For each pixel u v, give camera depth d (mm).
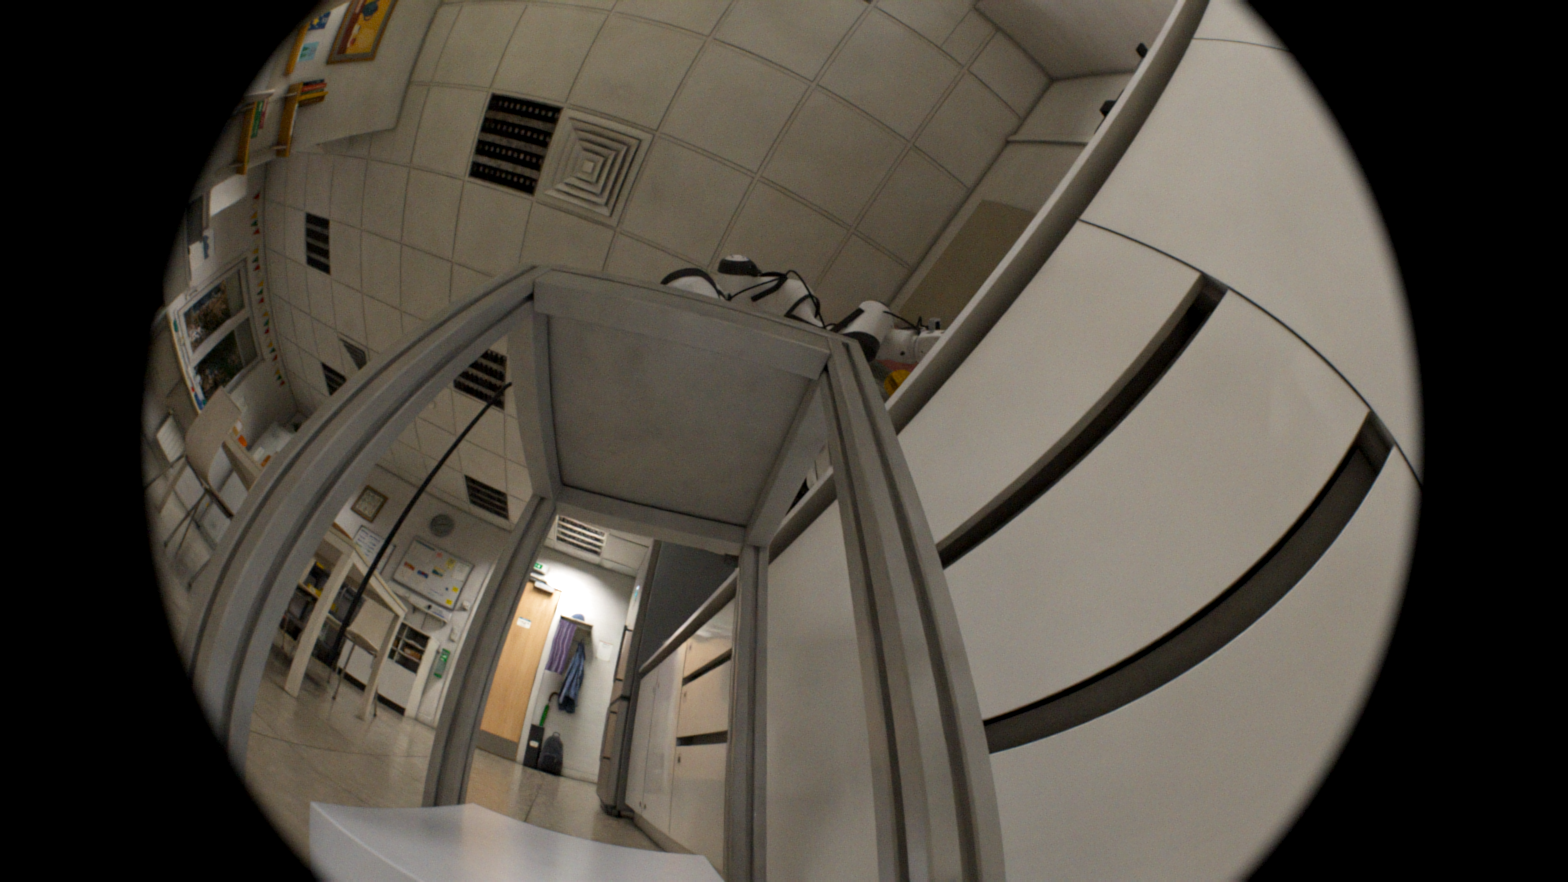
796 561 746
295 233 1068
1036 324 396
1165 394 222
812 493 757
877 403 306
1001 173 1447
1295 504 87
